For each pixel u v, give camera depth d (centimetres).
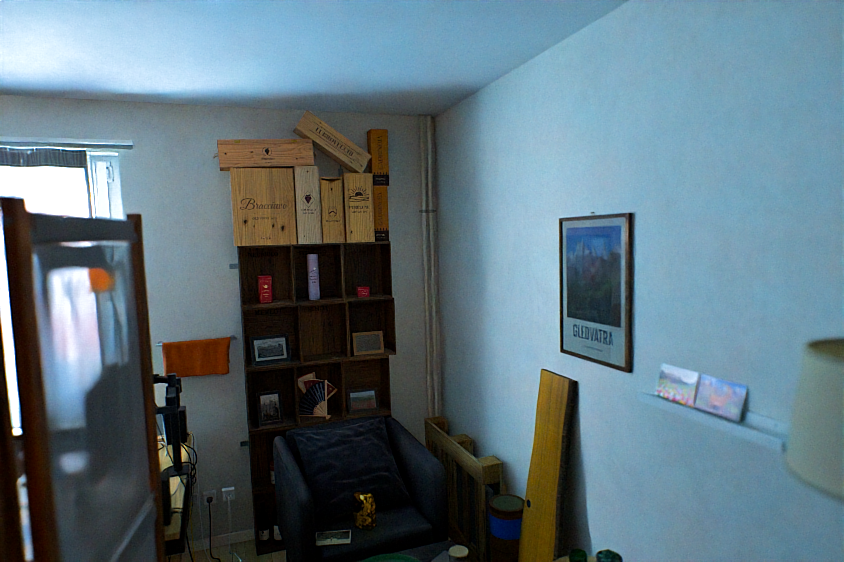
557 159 223.2
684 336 167.2
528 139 242.7
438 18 190.1
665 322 174.0
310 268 308.1
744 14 142.6
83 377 122.4
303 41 208.0
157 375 259.3
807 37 128.0
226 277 307.4
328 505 256.4
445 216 334.9
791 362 136.2
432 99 300.0
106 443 133.2
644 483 187.0
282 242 296.7
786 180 134.7
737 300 149.4
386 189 324.6
